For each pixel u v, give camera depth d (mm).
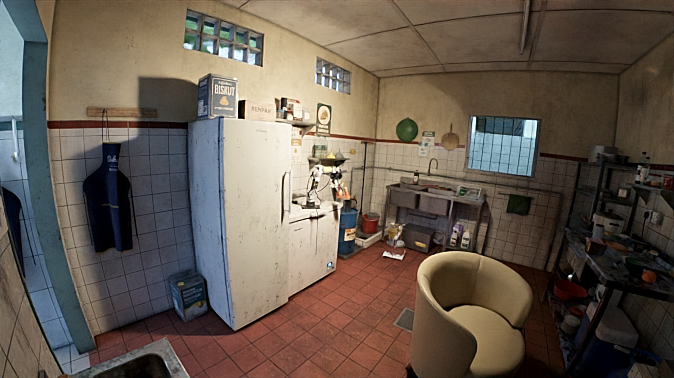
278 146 1735
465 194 3170
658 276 796
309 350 1599
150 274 1713
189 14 1652
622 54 1407
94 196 1317
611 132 1945
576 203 2320
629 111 1604
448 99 3289
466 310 1409
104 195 1376
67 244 1228
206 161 1577
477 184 3181
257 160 1615
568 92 2221
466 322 1286
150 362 563
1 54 766
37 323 458
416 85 3577
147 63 1450
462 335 930
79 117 1193
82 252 1308
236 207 1547
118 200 1374
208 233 1701
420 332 1173
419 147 3699
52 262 1063
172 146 1724
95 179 1314
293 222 2085
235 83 1613
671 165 985
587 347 1011
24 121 871
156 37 1448
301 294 2299
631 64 1486
